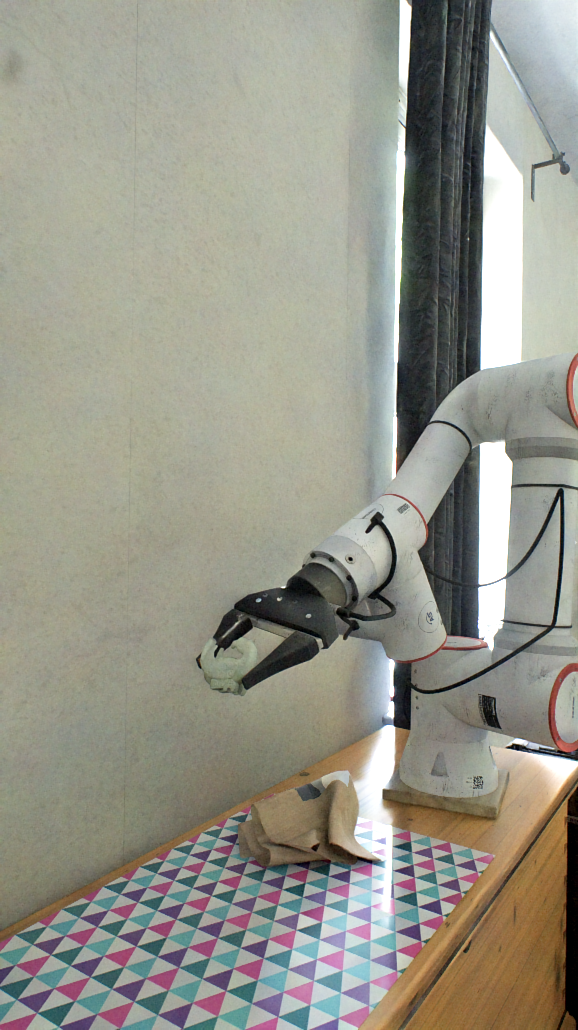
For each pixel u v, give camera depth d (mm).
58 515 799
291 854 818
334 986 612
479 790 1005
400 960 650
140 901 744
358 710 1410
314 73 1250
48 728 790
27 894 769
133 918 712
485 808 971
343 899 754
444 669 1020
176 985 610
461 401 1041
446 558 1459
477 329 1541
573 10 2015
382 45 1475
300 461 1223
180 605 970
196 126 989
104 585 857
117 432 872
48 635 789
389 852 863
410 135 1407
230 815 967
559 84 2353
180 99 962
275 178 1152
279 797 870
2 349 738
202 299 1003
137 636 903
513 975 938
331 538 769
